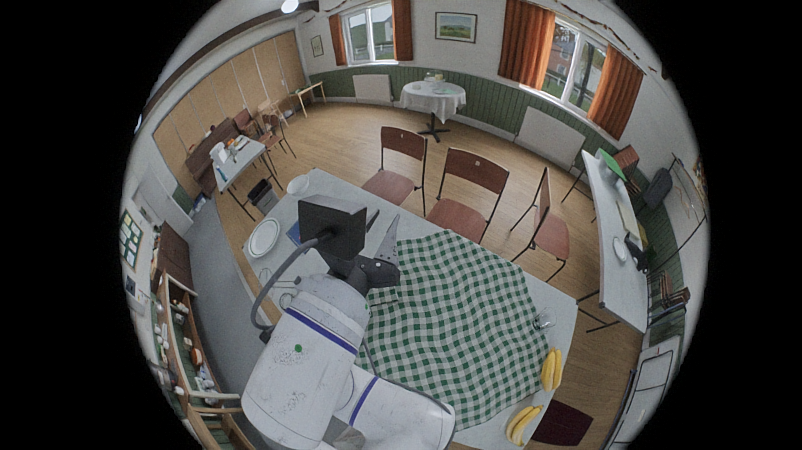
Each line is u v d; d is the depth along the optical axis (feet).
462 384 1.673
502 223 5.777
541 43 3.690
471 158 3.500
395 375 1.764
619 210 2.982
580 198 6.488
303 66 10.488
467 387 1.646
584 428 1.534
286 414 0.257
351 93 11.634
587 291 4.249
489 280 2.360
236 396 2.236
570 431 1.738
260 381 0.290
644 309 1.504
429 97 6.078
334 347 0.474
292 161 8.200
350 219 0.479
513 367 1.712
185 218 5.645
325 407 0.360
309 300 0.528
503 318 2.072
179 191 5.028
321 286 0.577
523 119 7.254
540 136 7.158
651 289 3.015
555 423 2.166
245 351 3.380
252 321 0.359
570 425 1.895
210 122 5.813
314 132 9.800
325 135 9.360
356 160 7.708
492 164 3.323
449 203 4.327
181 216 5.246
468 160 3.564
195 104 3.594
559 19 2.210
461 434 1.291
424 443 0.453
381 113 10.458
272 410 0.240
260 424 0.183
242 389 2.577
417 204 6.241
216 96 5.132
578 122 5.398
